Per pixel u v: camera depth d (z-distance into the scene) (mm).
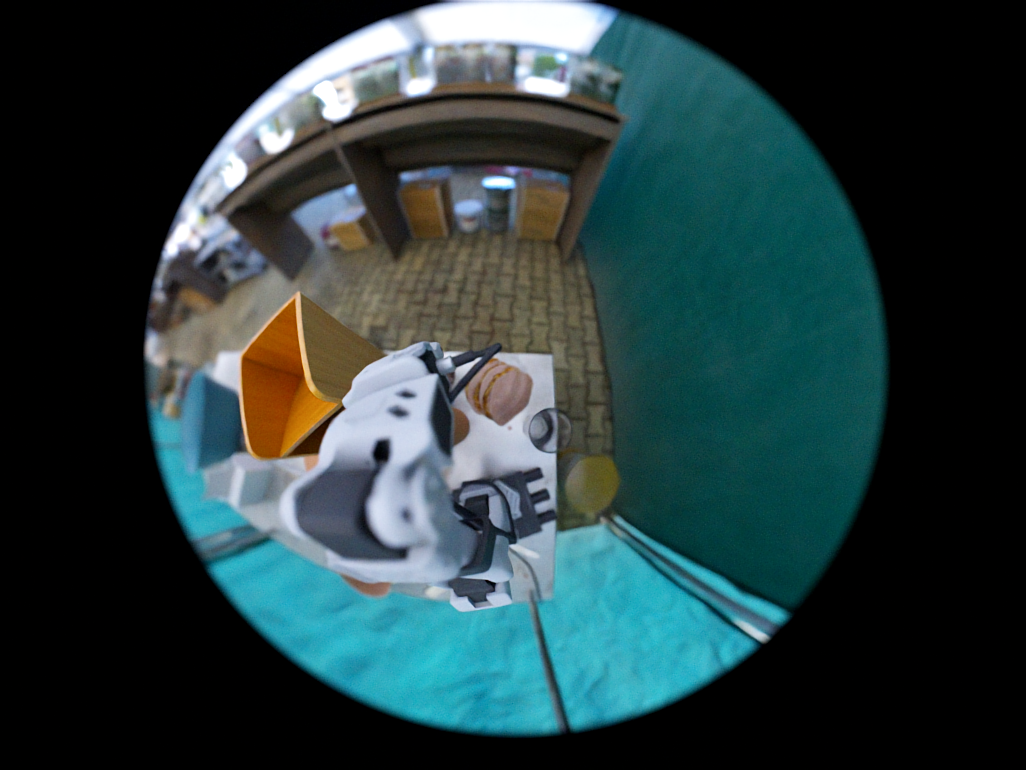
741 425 363
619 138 706
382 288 1345
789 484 163
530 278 1497
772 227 197
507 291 1432
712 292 475
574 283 1535
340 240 1304
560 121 509
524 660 175
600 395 1264
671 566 402
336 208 1731
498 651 206
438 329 1288
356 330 1217
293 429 124
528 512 315
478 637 251
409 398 81
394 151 768
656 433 767
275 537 187
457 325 1308
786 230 159
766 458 254
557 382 1260
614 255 1129
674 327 687
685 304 612
